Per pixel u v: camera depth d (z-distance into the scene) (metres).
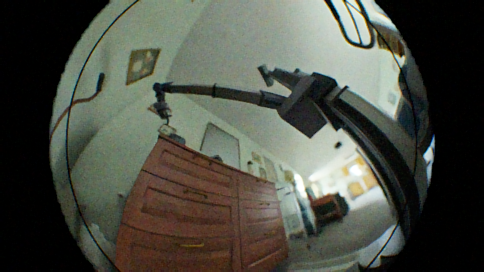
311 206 1.541
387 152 0.112
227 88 0.531
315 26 0.776
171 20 0.463
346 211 1.229
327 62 1.177
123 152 0.552
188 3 0.403
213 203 0.525
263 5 0.661
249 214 0.647
